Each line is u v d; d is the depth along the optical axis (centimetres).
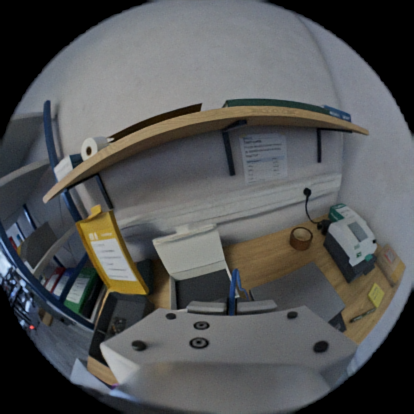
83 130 31.8
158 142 33.2
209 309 6.9
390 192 17.8
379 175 23.3
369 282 17.4
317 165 49.2
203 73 29.3
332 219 50.6
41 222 46.9
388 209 20.2
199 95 33.9
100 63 16.6
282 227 65.3
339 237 30.9
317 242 44.7
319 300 22.5
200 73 29.2
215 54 24.6
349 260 24.6
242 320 5.3
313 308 21.6
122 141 19.7
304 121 24.8
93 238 33.7
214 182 50.4
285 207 59.1
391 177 15.6
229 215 52.3
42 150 27.0
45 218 46.3
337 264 30.8
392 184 15.7
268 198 50.2
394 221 16.2
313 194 51.3
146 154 42.4
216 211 50.8
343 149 43.5
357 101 17.5
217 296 37.2
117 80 24.9
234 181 50.8
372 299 11.7
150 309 34.4
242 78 30.7
